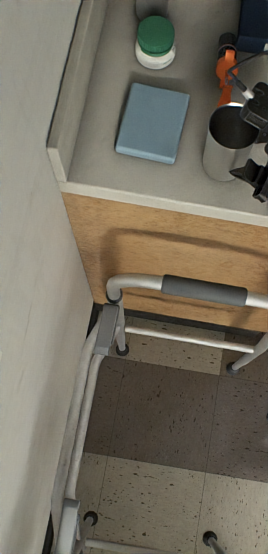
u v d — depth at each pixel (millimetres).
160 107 878
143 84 887
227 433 1662
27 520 1154
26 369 896
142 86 886
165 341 1721
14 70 587
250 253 1032
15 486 970
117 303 1070
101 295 1533
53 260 959
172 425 1660
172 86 909
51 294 993
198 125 894
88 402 1237
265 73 923
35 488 1185
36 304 886
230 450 1650
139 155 864
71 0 774
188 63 921
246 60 657
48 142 763
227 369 1695
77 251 1195
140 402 1672
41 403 1082
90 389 1243
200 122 895
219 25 942
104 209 944
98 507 1594
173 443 1647
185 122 894
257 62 928
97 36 899
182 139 886
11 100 594
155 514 1596
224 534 1592
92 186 859
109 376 1686
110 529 1581
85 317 1519
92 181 861
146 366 1699
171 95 884
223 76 888
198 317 1597
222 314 1516
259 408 1685
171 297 1431
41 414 1103
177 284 914
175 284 914
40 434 1131
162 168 872
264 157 885
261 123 698
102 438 1641
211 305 1443
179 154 879
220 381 1699
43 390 1079
